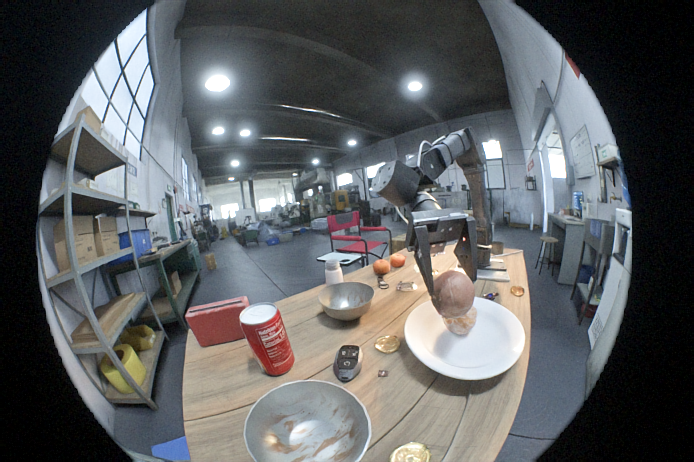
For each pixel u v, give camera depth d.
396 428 0.125
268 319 0.221
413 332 0.262
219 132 4.493
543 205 2.753
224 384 0.198
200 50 1.928
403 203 0.296
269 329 0.218
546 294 0.878
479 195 0.405
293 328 0.366
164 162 2.796
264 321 0.216
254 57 3.130
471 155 0.368
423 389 0.173
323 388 0.169
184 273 2.655
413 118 8.677
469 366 0.168
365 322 0.363
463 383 0.156
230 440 0.099
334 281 0.475
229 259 4.271
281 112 6.227
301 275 2.679
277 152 13.027
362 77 5.021
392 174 0.263
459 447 0.065
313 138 11.144
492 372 0.124
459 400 0.132
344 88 5.778
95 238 0.433
